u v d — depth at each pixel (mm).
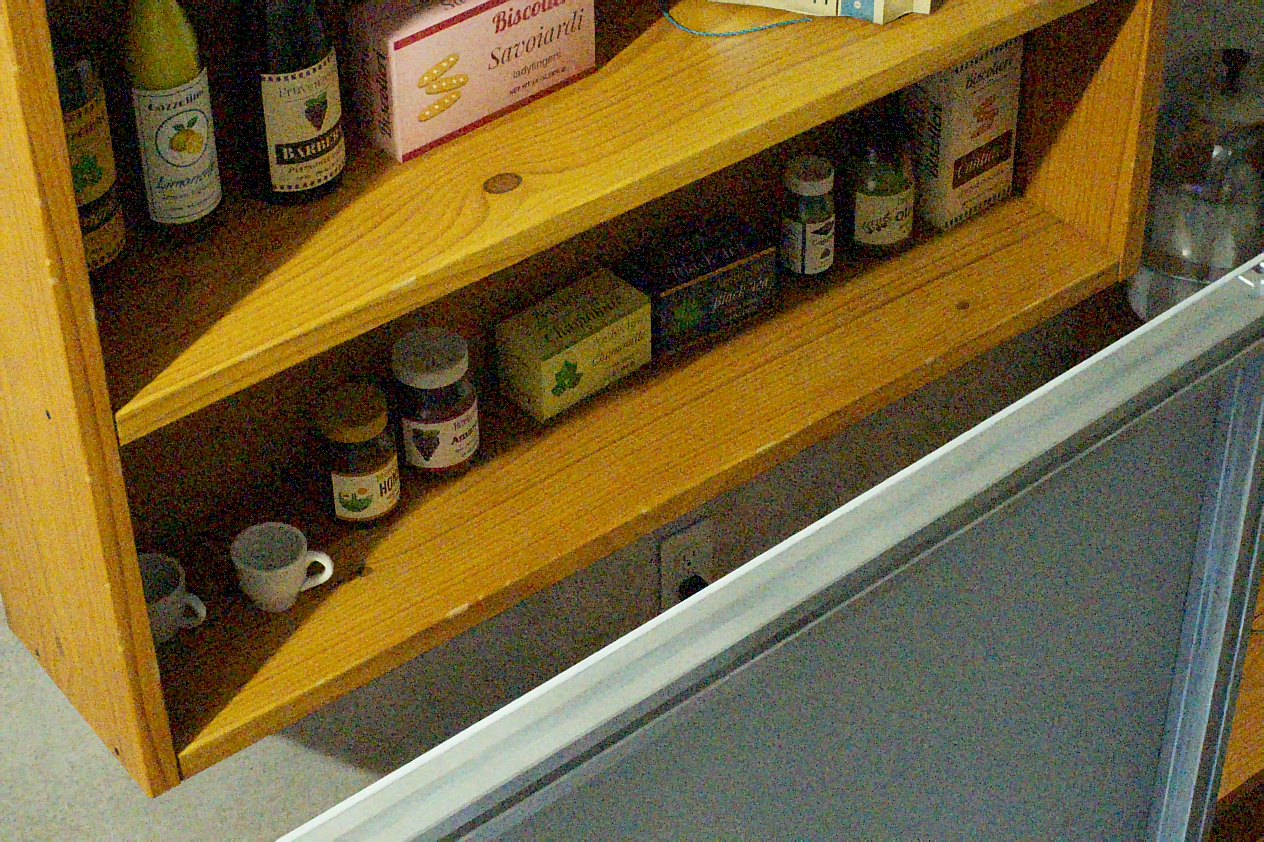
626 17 2196
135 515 2172
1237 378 1811
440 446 2229
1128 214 2475
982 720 1831
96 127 1817
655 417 2321
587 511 2223
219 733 2020
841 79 2117
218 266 1921
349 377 2255
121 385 1811
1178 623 1971
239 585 2152
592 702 1469
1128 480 1804
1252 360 1757
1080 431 1644
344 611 2128
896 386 2371
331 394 2173
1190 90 2649
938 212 2535
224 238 1949
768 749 1655
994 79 2477
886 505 1585
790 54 2148
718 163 2060
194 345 1846
